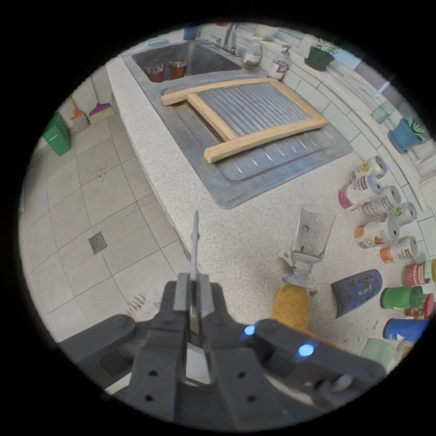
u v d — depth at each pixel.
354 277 0.394
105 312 0.994
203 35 0.665
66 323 0.864
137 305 1.067
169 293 0.089
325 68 0.455
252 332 0.067
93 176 1.224
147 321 0.066
